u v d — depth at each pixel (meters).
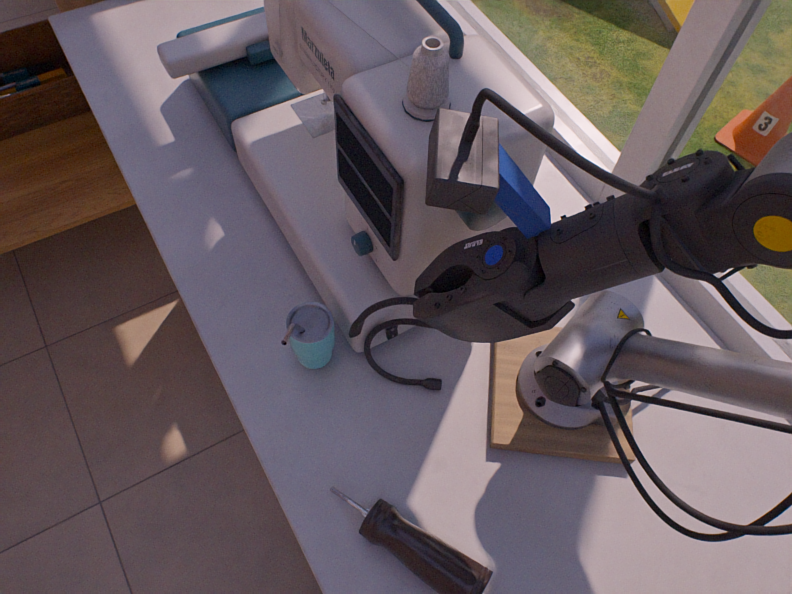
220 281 0.815
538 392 0.719
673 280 1.077
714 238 0.426
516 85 0.587
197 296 0.802
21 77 1.732
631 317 0.641
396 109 0.563
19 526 1.404
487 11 2.415
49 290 1.710
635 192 0.388
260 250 0.842
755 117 2.036
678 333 0.808
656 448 0.729
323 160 0.815
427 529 0.672
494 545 0.667
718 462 0.724
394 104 0.566
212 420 1.548
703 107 0.946
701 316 1.055
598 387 0.621
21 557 1.373
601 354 0.610
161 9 1.085
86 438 1.511
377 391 0.748
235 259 0.833
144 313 1.689
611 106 2.181
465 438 0.724
